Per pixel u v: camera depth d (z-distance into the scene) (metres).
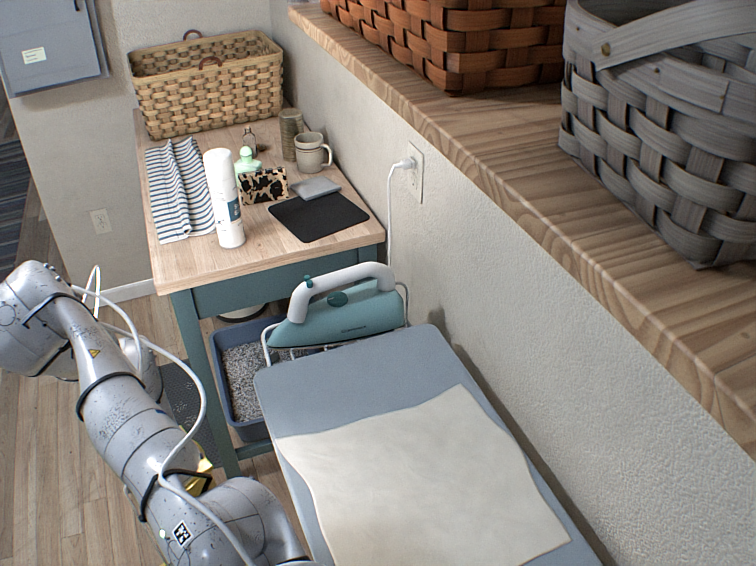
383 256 1.592
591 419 0.853
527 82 0.528
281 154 1.802
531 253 0.904
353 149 1.609
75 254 2.418
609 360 0.782
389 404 1.045
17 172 3.669
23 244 3.003
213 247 1.418
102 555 1.682
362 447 0.973
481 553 0.824
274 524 0.482
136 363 0.951
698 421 0.643
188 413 2.129
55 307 0.550
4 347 0.538
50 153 2.132
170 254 1.397
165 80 1.770
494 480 0.921
